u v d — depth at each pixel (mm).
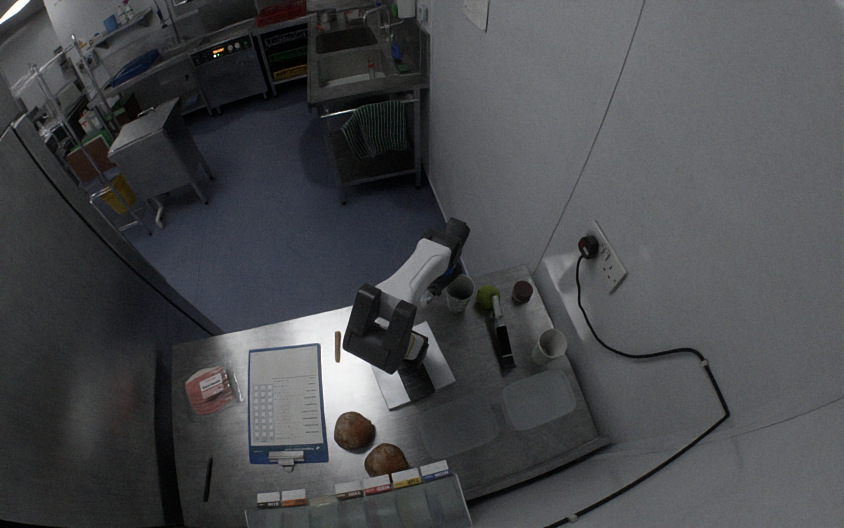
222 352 899
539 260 1026
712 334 424
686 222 449
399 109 1728
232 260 2127
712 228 396
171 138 1848
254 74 2908
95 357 563
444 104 1568
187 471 698
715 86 311
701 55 311
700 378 455
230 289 2007
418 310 984
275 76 3110
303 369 880
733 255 364
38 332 385
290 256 2142
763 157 274
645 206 539
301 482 720
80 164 1657
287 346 915
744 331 356
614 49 476
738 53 250
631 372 664
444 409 834
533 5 645
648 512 240
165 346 907
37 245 413
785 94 207
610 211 645
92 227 633
